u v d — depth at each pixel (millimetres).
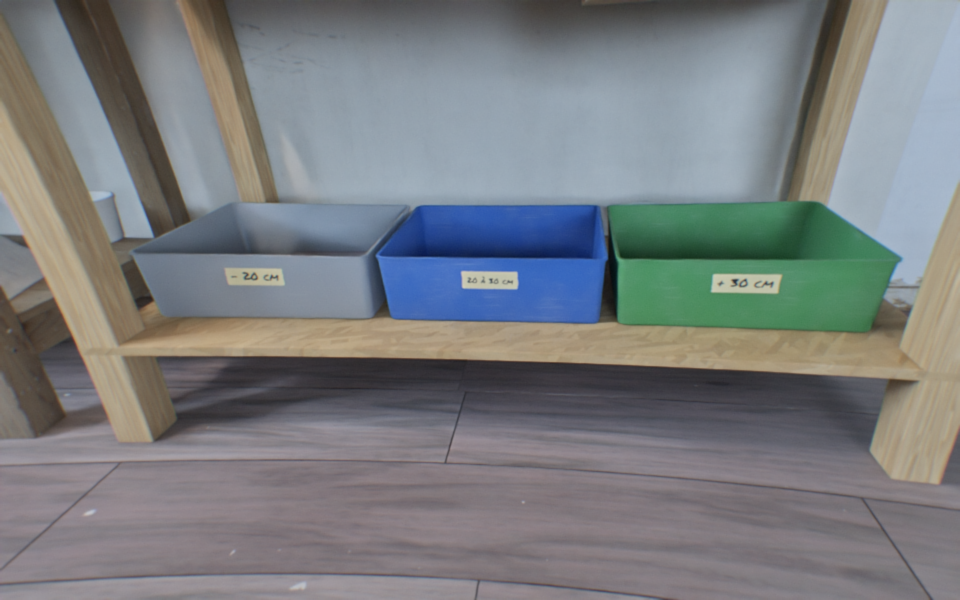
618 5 1179
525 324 979
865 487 906
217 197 1459
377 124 1332
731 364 865
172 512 905
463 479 922
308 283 988
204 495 929
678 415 1053
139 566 828
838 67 1130
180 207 1398
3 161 843
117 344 967
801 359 862
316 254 1236
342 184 1407
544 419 1049
